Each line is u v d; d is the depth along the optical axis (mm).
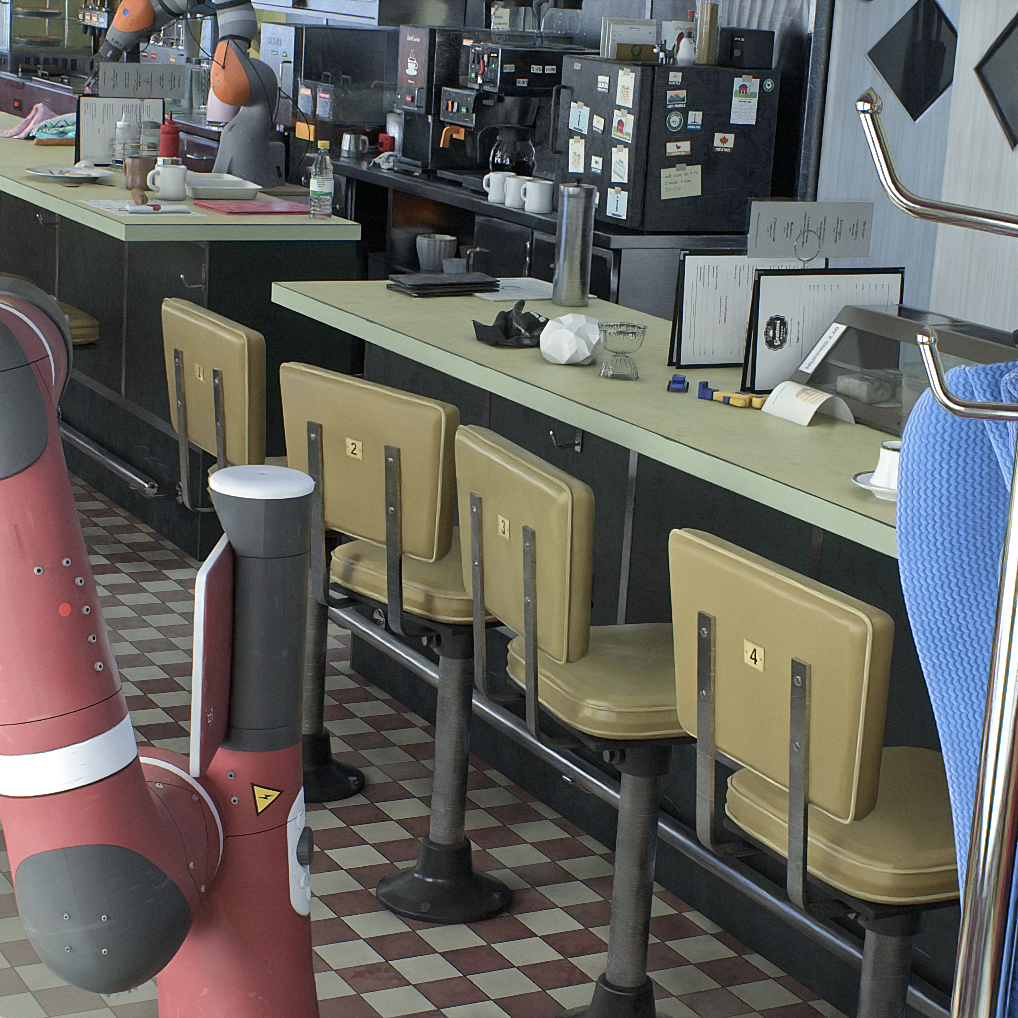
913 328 4174
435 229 8459
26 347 1660
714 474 3790
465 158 8372
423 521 3875
